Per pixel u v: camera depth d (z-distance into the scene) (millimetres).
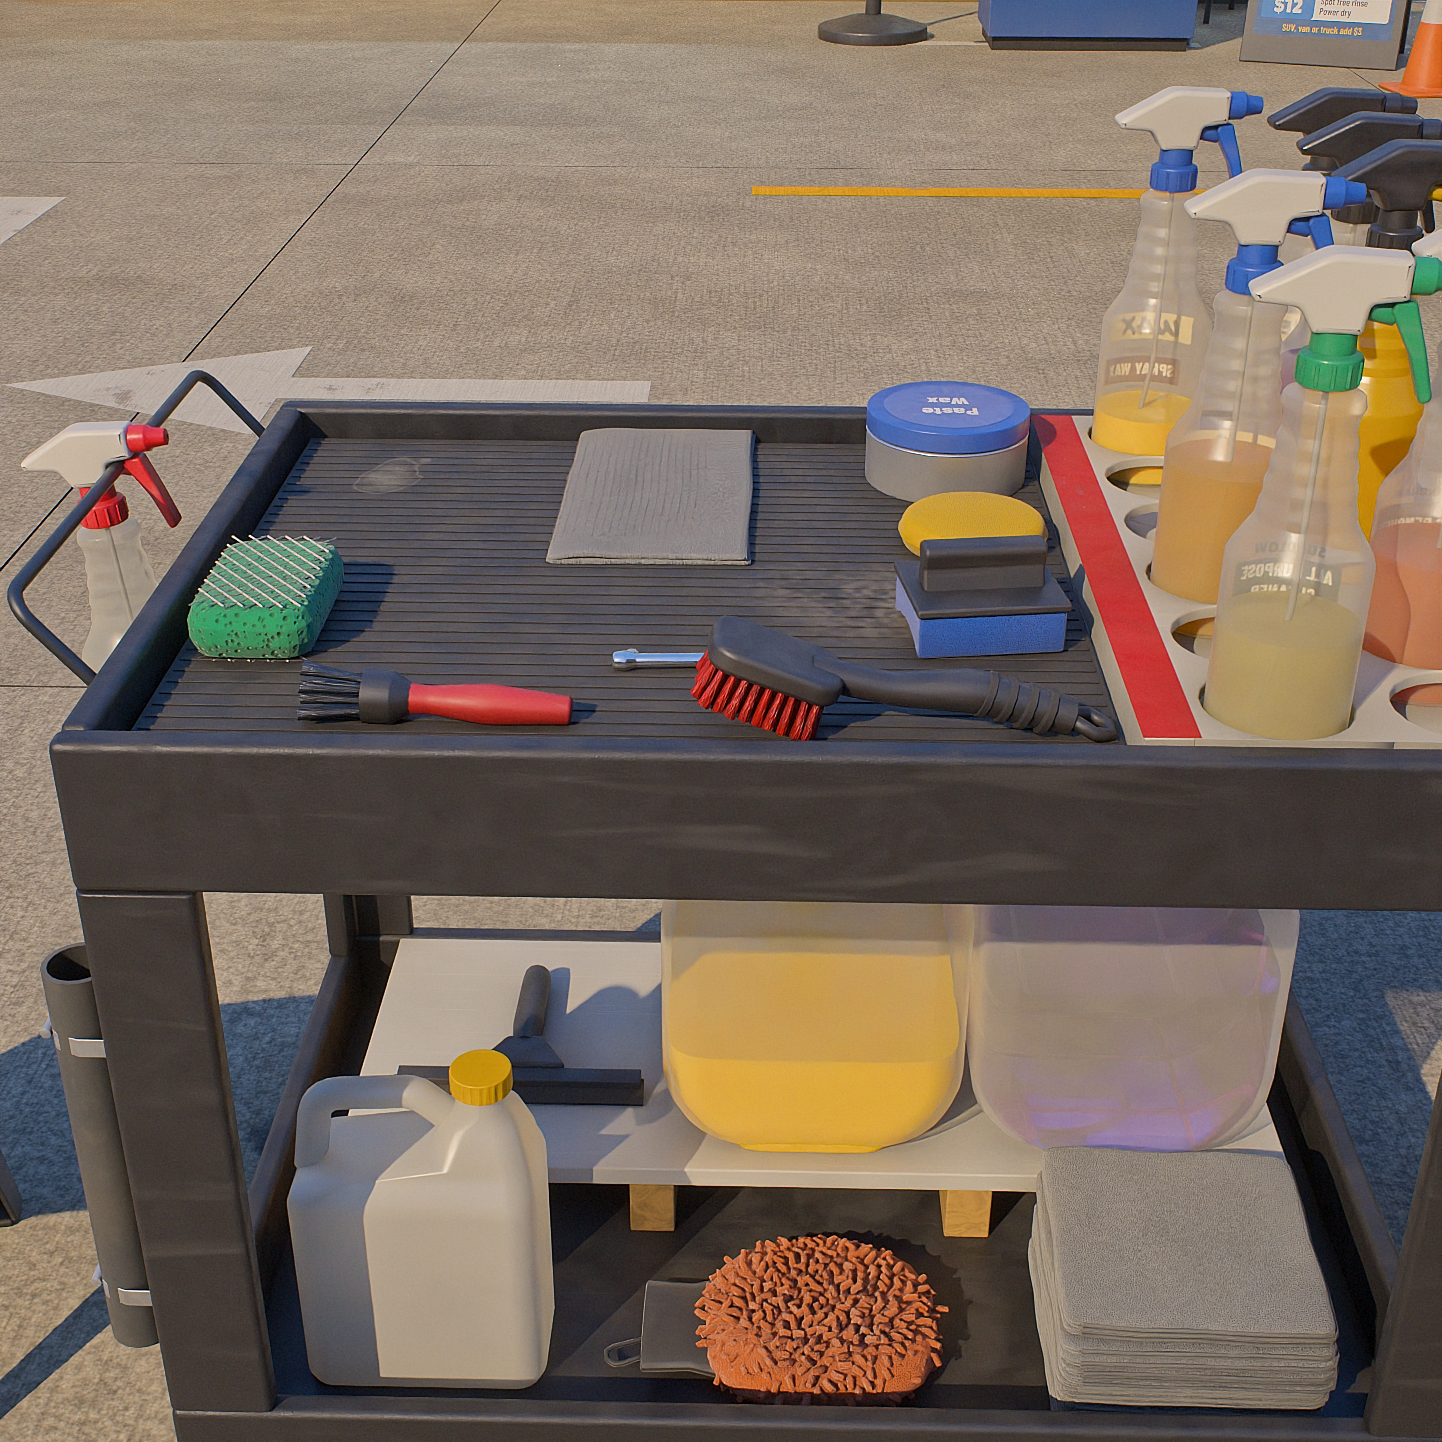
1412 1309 1305
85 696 1176
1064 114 6940
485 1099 1390
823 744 1124
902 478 1523
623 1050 1747
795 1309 1498
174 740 1127
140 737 1129
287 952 2337
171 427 3989
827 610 1349
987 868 1147
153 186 5907
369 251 5234
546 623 1328
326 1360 1476
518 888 1162
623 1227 1647
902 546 1449
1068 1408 1429
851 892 1157
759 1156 1621
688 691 1239
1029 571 1290
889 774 1118
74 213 5602
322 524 1485
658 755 1118
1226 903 1155
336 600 1359
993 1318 1556
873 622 1331
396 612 1344
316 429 1658
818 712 1169
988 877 1150
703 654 1263
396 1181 1406
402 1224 1408
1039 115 6922
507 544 1451
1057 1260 1447
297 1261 1438
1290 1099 1767
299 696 1186
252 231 5423
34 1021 2215
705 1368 1485
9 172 6071
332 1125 1472
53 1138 2037
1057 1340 1415
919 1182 1607
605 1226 1648
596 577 1398
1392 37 7707
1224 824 1129
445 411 1649
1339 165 1383
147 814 1144
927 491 1517
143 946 1189
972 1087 1610
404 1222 1407
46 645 1222
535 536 1465
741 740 1129
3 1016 2223
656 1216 1635
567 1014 1794
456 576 1399
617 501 1511
